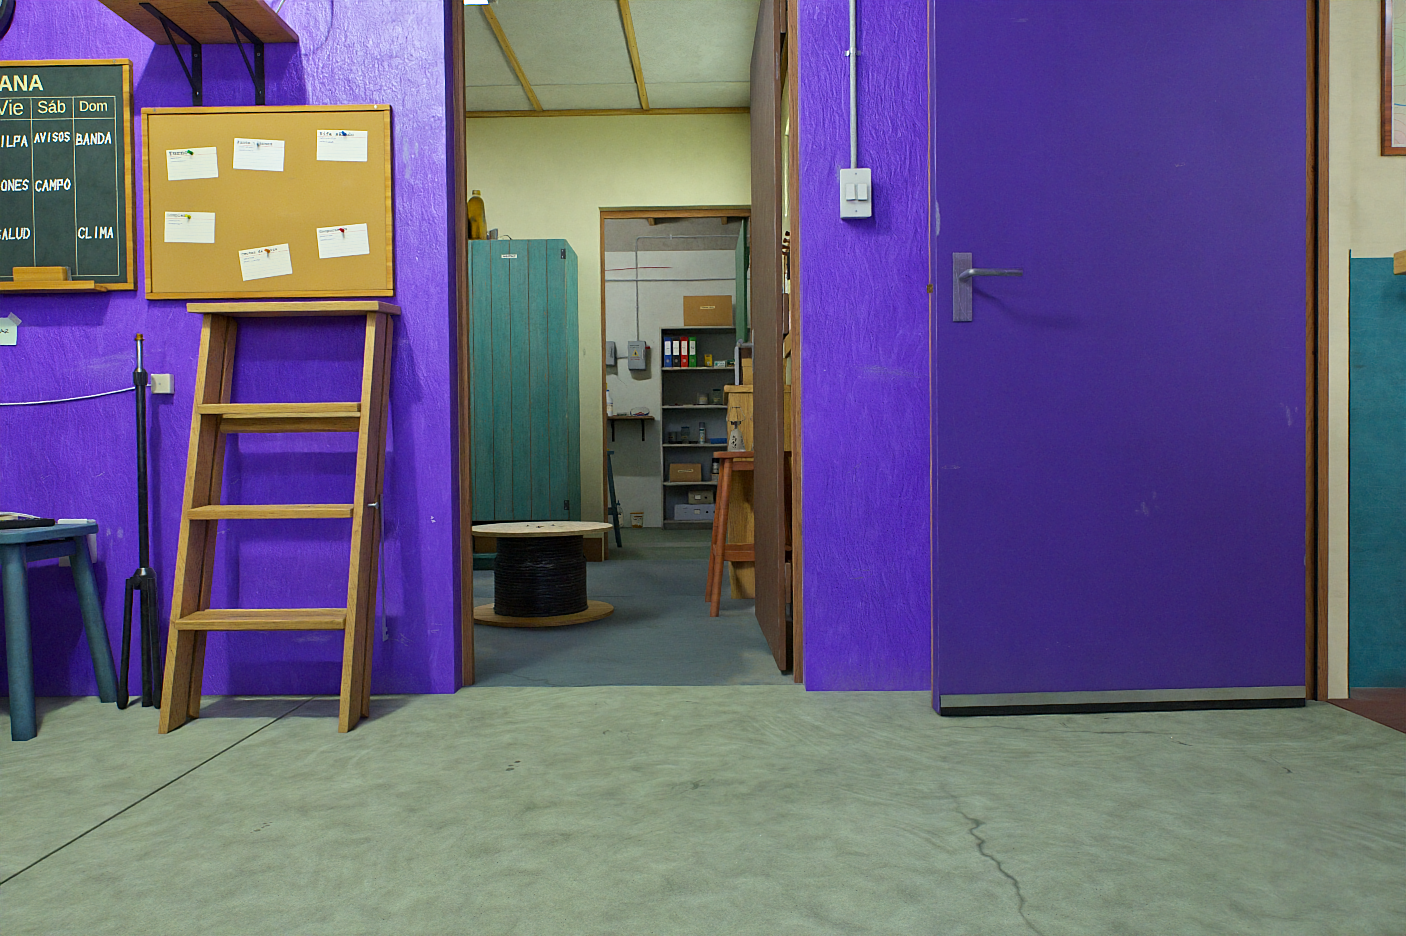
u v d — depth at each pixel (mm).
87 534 2215
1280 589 2110
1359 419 2278
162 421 2325
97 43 2309
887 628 2307
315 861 1359
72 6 2308
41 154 2302
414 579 2323
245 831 1473
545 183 5240
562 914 1193
